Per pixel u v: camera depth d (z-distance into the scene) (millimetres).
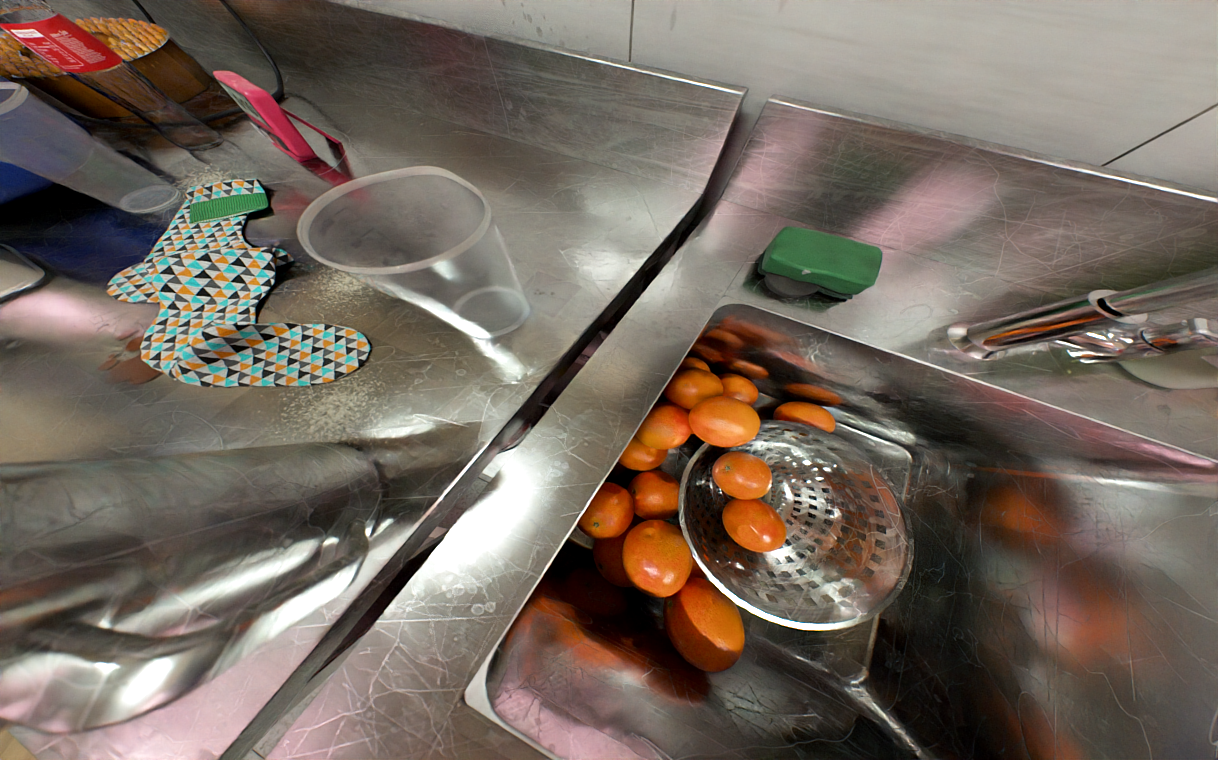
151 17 397
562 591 261
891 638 319
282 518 127
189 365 202
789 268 238
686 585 270
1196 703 175
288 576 131
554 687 169
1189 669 183
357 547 129
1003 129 199
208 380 209
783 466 413
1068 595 237
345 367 215
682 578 252
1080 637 221
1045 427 245
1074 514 260
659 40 228
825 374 315
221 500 113
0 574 69
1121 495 244
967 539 314
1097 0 146
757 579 305
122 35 349
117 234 270
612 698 178
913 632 306
